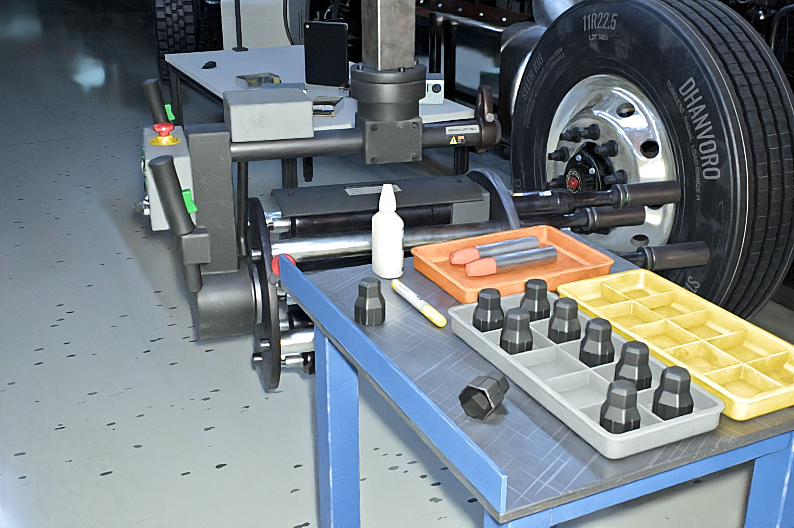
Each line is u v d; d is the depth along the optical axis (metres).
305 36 3.619
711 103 2.263
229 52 4.409
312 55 3.635
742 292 2.396
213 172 1.764
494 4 4.404
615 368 1.024
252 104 1.709
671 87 2.360
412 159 1.851
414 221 1.925
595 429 0.907
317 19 8.629
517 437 0.946
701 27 2.344
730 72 2.279
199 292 1.815
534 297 1.160
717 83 2.252
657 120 2.497
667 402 0.950
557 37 2.769
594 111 2.629
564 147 2.765
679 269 2.445
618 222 2.226
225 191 1.783
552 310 1.207
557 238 1.431
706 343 1.093
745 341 1.130
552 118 2.890
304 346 1.807
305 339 1.805
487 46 3.285
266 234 1.766
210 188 1.773
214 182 1.771
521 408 0.999
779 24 2.921
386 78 1.755
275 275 1.615
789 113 2.306
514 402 1.011
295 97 1.765
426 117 3.187
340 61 3.592
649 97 2.465
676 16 2.366
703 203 2.326
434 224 1.945
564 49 2.743
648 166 2.495
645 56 2.431
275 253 1.780
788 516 1.095
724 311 1.160
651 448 0.922
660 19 2.381
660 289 1.258
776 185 2.280
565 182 2.695
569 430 0.959
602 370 1.040
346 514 1.423
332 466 1.380
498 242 1.385
